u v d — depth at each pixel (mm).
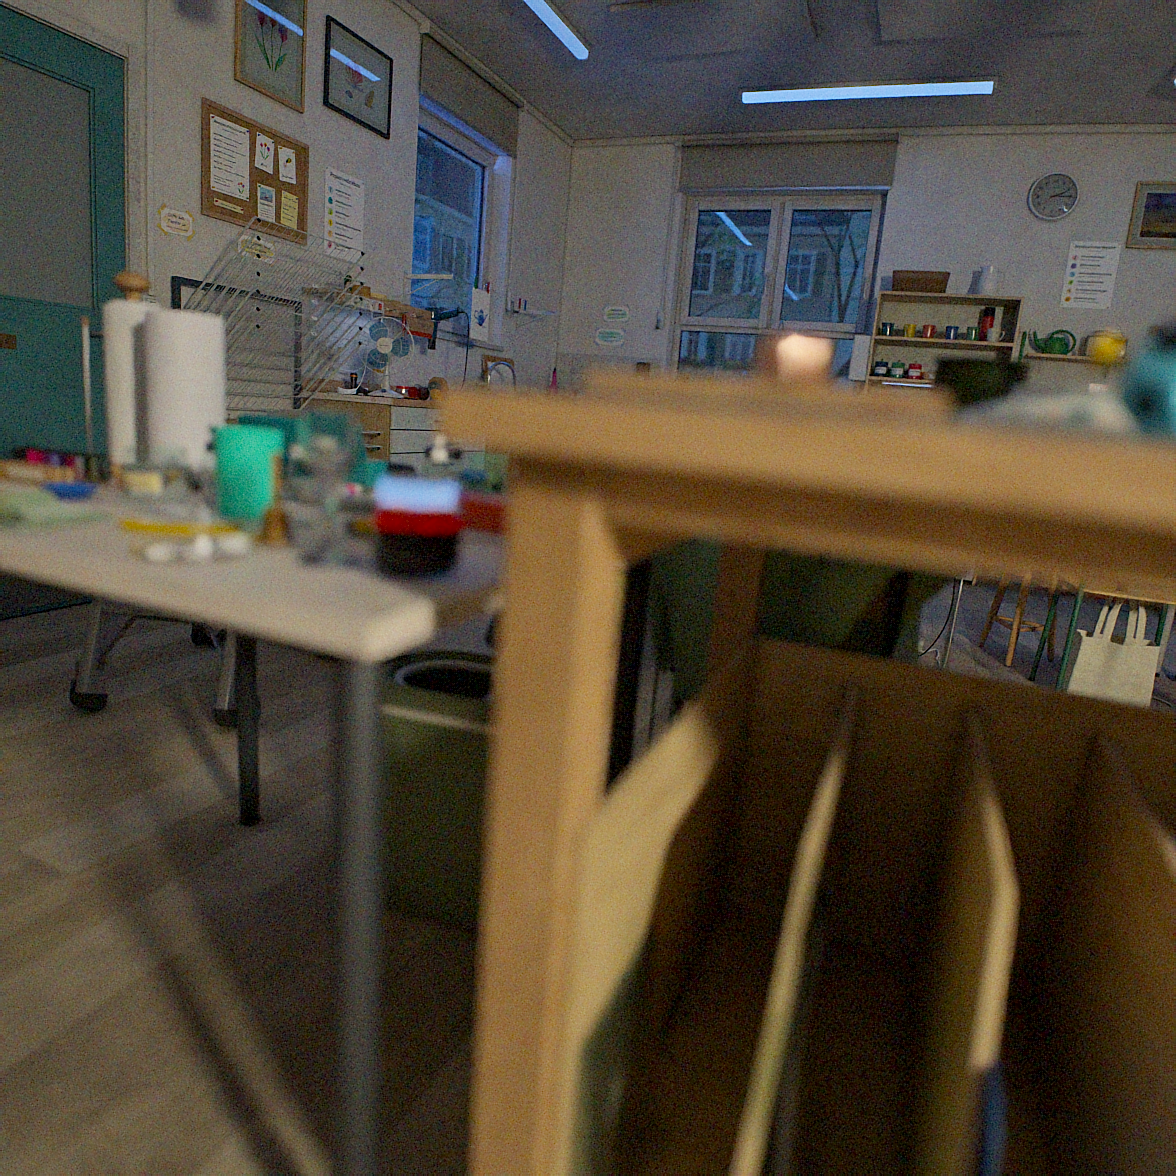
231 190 3303
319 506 1010
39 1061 988
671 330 6149
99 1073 982
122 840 1501
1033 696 976
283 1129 935
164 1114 936
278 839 1561
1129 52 3864
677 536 733
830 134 5381
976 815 765
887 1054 932
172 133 3010
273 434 870
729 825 1154
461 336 5389
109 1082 971
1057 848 995
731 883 1182
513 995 567
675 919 892
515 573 504
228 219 3312
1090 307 4985
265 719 2123
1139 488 338
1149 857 694
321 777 1832
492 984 573
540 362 6231
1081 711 957
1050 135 4900
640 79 4860
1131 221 4798
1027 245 5063
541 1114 578
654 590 1393
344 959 630
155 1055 1021
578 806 538
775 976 1058
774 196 5743
